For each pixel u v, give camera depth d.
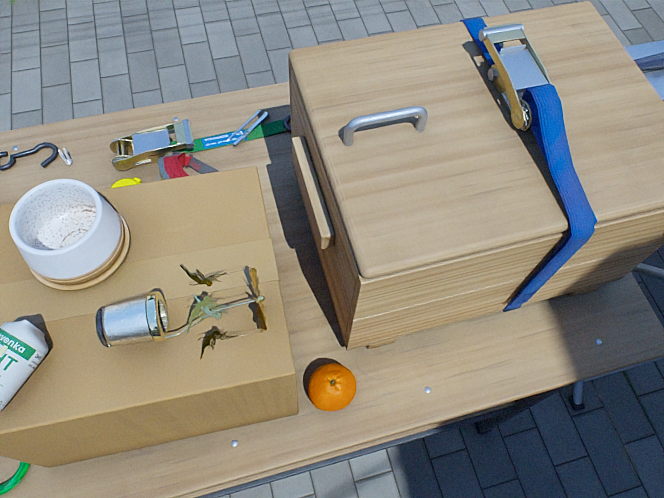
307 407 0.683
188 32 2.058
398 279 0.526
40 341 0.476
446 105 0.598
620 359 0.730
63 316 0.518
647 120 0.600
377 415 0.682
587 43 0.655
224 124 0.891
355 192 0.538
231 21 2.096
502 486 1.351
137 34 2.042
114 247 0.524
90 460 0.643
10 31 2.023
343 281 0.604
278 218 0.811
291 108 0.706
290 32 2.081
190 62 1.985
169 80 1.940
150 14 2.096
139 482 0.634
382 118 0.542
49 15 2.071
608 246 0.615
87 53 1.986
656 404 1.464
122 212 0.575
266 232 0.571
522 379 0.711
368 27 2.113
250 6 2.141
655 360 1.447
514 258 0.564
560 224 0.532
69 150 0.853
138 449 0.651
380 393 0.695
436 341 0.731
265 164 0.856
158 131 0.837
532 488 1.352
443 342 0.730
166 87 1.924
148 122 0.886
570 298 0.769
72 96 1.886
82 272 0.508
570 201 0.534
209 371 0.500
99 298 0.528
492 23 0.664
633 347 0.738
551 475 1.368
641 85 0.625
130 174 0.837
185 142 0.821
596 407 1.454
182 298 0.532
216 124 0.890
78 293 0.530
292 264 0.776
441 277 0.554
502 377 0.711
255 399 0.558
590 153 0.574
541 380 0.711
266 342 0.515
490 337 0.737
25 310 0.519
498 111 0.597
